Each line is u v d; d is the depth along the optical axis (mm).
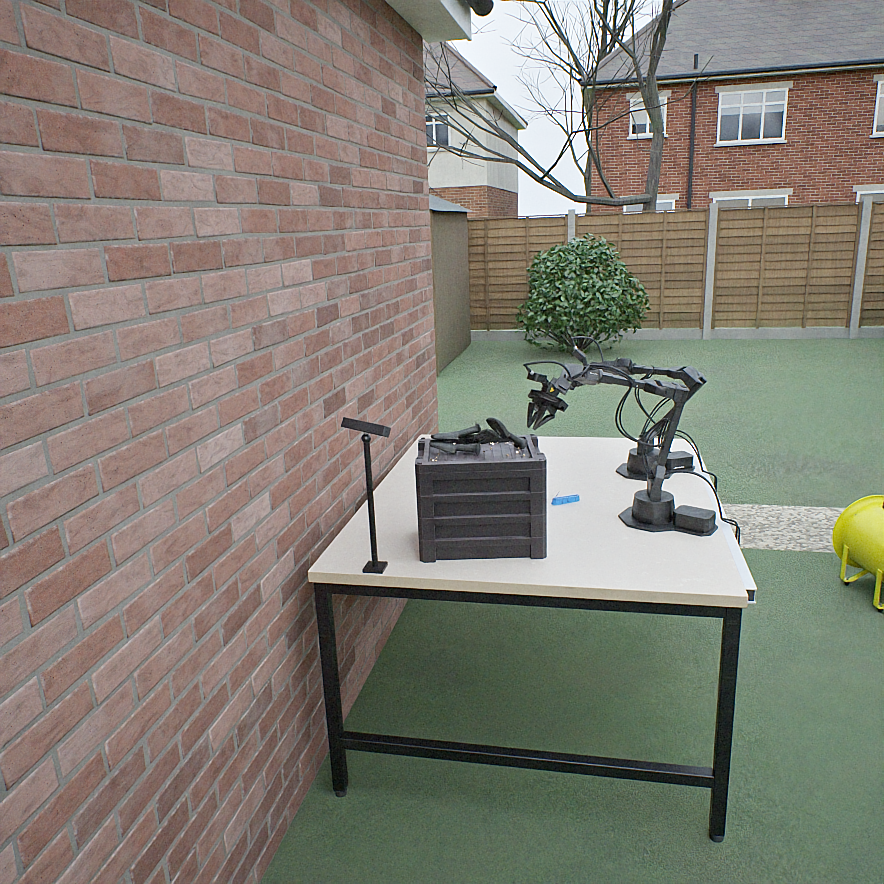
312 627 2418
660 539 2283
